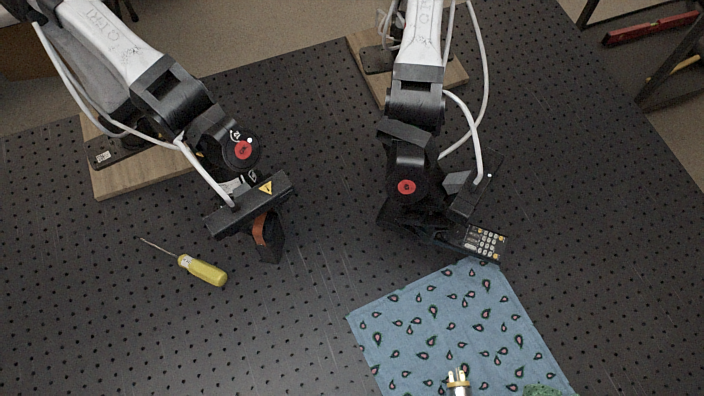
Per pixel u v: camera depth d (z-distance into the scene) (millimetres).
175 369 829
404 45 662
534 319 877
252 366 834
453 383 795
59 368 825
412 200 676
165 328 857
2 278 888
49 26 686
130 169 970
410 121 682
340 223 949
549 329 870
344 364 838
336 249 926
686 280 914
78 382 816
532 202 977
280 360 839
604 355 853
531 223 957
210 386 819
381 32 1066
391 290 895
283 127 1040
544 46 1151
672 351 857
